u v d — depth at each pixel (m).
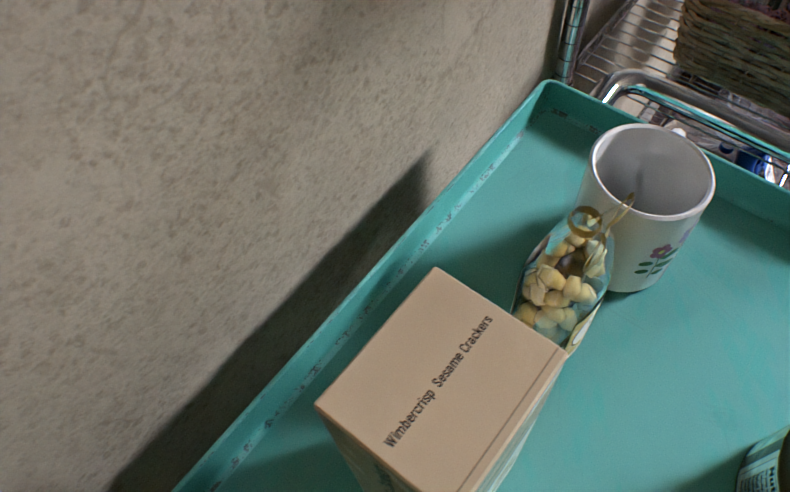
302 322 0.517
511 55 0.604
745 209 0.464
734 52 0.677
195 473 0.338
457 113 0.566
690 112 0.500
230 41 0.291
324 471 0.365
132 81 0.255
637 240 0.366
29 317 0.271
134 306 0.329
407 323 0.218
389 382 0.205
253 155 0.351
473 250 0.453
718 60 0.699
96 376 0.330
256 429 0.377
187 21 0.264
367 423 0.197
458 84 0.535
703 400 0.379
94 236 0.281
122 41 0.241
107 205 0.278
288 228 0.423
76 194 0.260
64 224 0.263
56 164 0.244
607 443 0.367
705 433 0.367
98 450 0.365
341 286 0.546
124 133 0.266
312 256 0.473
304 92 0.361
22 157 0.229
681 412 0.375
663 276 0.433
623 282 0.410
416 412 0.199
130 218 0.295
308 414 0.386
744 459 0.352
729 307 0.416
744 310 0.414
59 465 0.340
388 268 0.427
